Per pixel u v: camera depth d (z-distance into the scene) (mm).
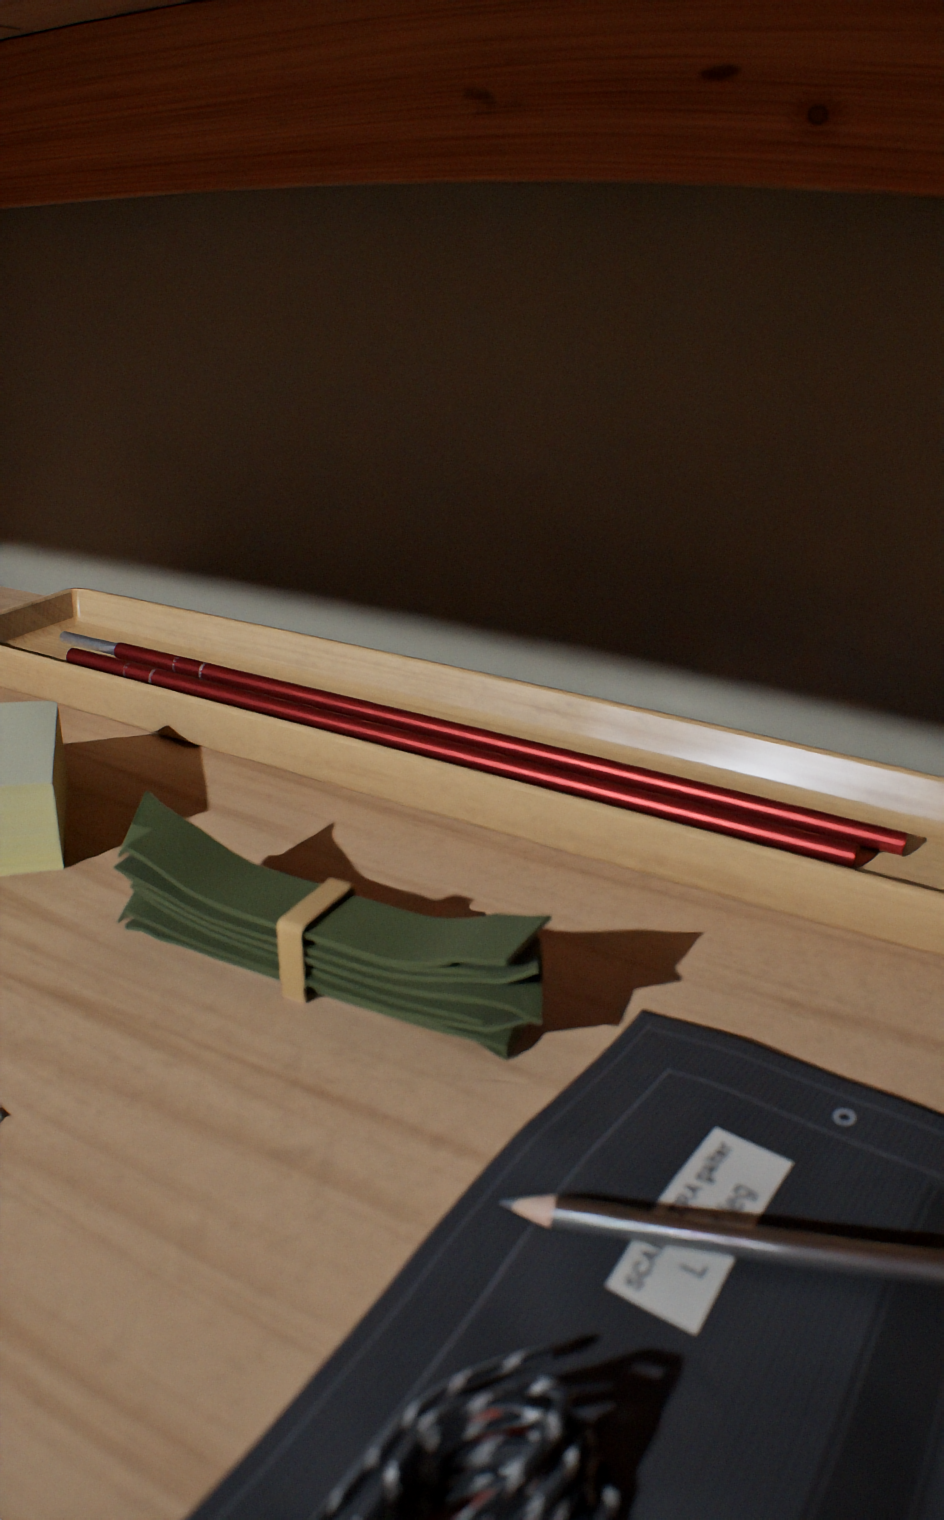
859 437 447
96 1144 267
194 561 654
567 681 559
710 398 472
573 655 552
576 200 467
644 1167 263
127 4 469
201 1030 311
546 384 507
